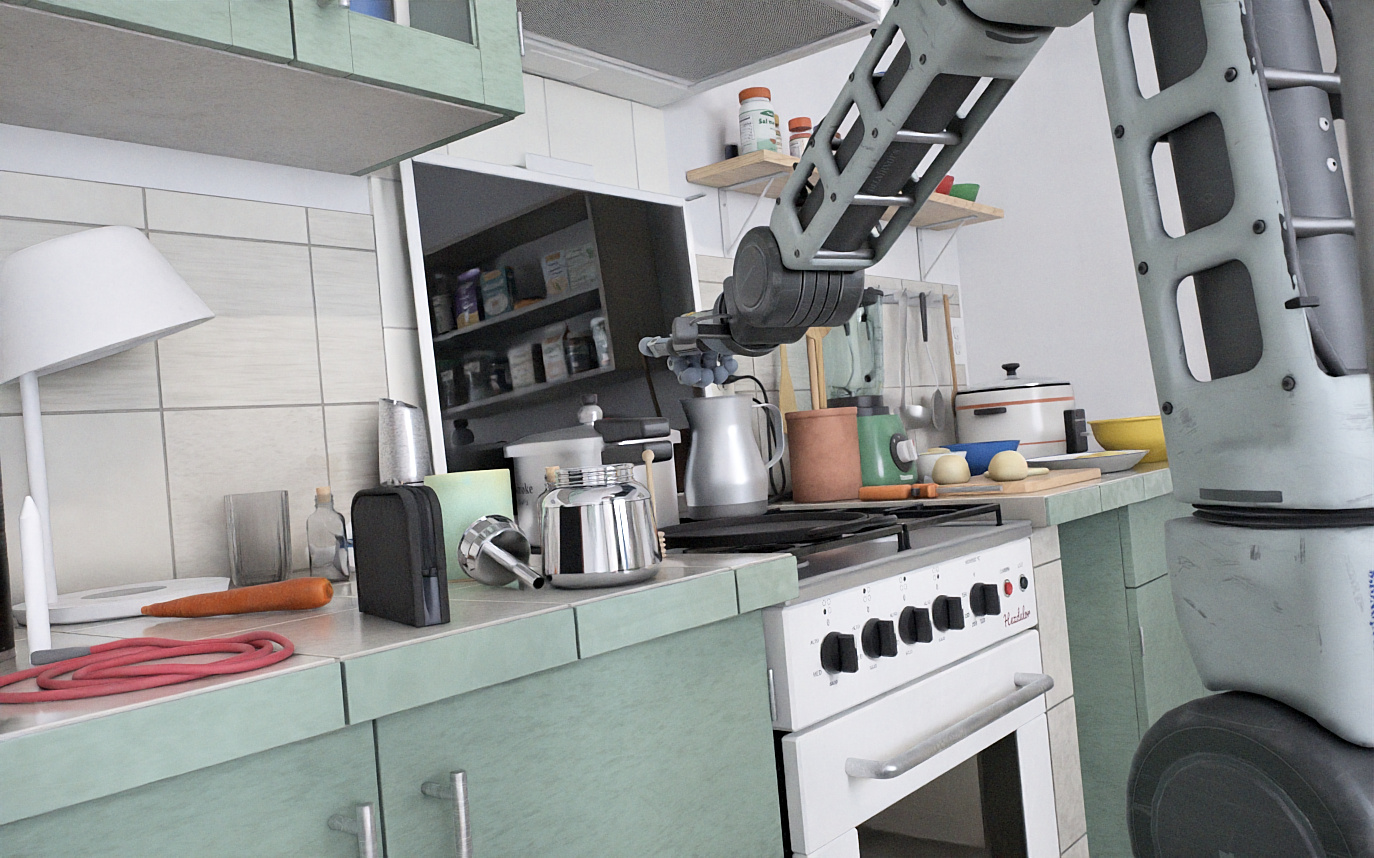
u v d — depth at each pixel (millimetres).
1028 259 2702
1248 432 468
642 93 1857
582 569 923
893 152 728
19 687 685
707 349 984
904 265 2600
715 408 1640
